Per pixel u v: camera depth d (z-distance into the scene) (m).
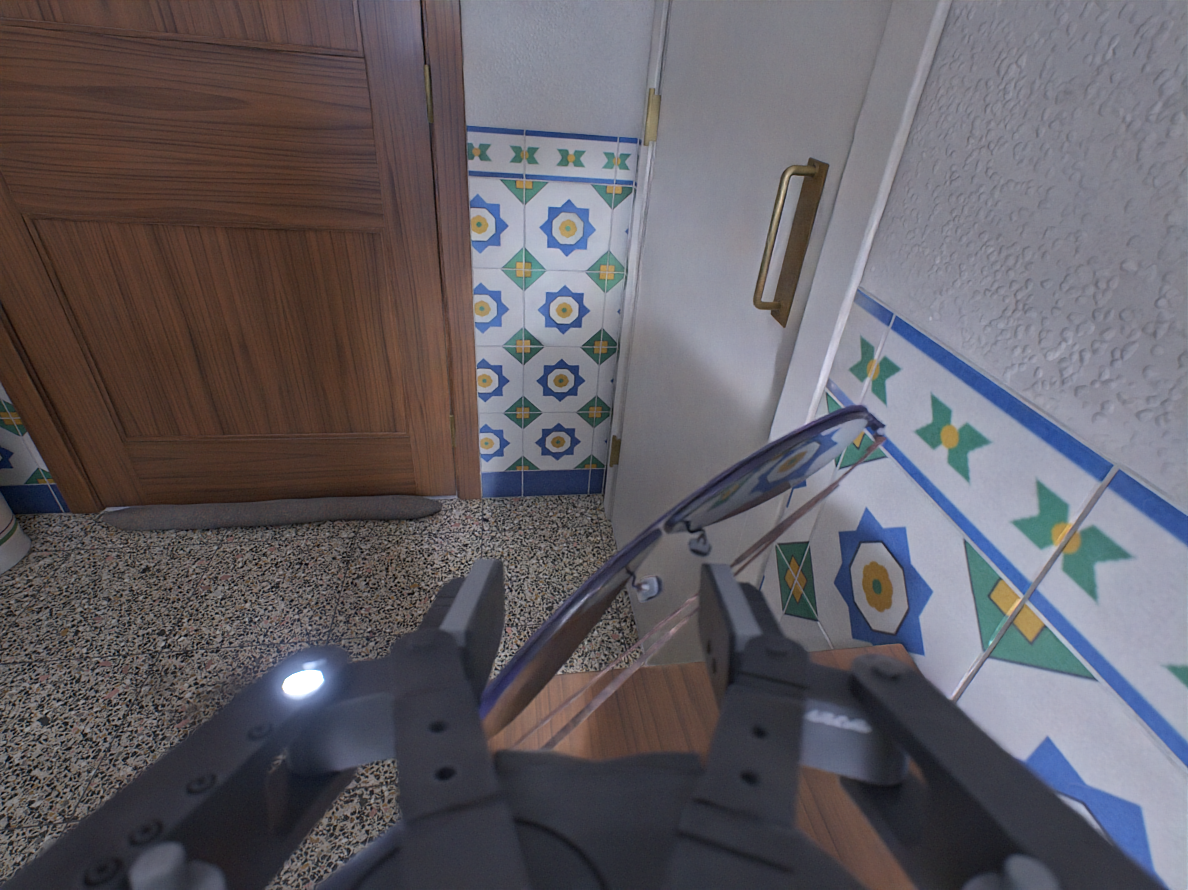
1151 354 0.283
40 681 1.174
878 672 0.106
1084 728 0.313
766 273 0.626
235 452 1.549
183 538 1.522
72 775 1.037
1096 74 0.306
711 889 0.060
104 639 1.263
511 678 0.132
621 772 0.085
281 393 1.488
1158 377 0.280
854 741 0.106
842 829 0.327
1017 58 0.353
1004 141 0.363
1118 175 0.296
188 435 1.511
